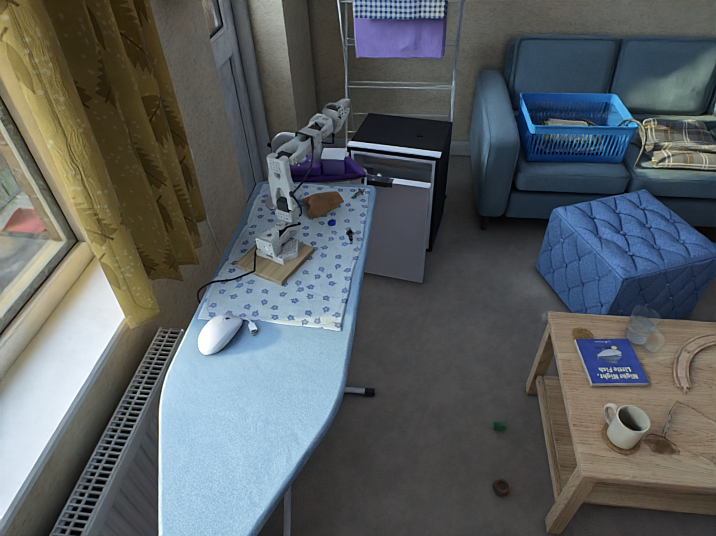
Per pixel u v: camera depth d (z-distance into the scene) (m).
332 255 1.276
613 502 1.494
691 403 1.410
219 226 1.724
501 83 2.710
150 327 1.301
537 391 1.842
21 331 1.041
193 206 1.349
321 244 1.310
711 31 2.631
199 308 1.156
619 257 1.935
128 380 1.211
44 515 0.942
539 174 2.369
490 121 2.400
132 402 1.122
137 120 0.985
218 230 1.718
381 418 1.898
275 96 2.620
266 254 1.243
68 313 1.130
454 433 1.841
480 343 2.147
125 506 1.046
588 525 1.586
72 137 0.820
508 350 2.113
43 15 0.711
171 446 0.902
